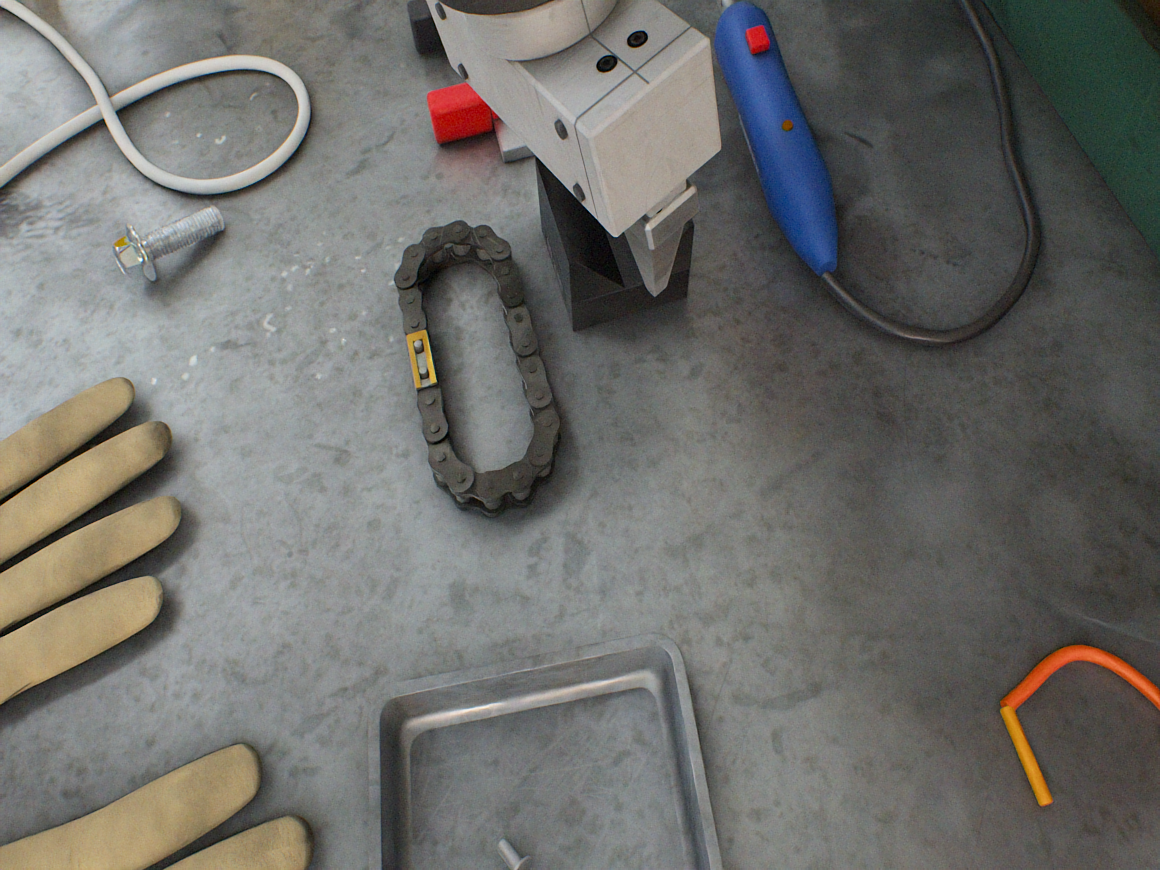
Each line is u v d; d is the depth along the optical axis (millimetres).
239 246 415
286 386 375
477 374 376
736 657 313
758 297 394
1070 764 293
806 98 459
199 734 303
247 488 351
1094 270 398
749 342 381
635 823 285
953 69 468
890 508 341
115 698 310
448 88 435
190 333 390
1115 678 306
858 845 282
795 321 387
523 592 326
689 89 273
